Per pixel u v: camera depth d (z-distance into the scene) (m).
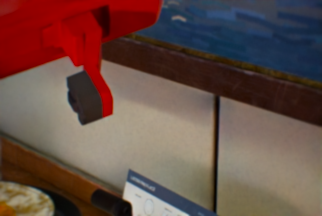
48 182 1.580
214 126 1.241
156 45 1.258
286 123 1.124
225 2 1.145
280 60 1.087
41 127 1.608
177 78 1.224
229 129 1.210
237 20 1.133
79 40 0.394
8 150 1.676
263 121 1.156
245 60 1.135
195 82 1.196
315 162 1.096
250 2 1.110
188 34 1.213
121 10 0.411
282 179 1.147
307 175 1.111
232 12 1.138
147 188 1.208
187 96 1.268
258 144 1.170
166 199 1.173
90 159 1.498
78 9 0.396
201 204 1.286
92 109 0.376
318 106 1.031
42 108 1.593
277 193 1.158
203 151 1.261
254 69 1.114
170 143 1.318
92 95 0.375
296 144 1.116
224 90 1.153
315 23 1.032
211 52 1.183
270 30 1.091
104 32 0.423
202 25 1.188
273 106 1.088
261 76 1.096
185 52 1.214
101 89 0.377
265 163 1.166
